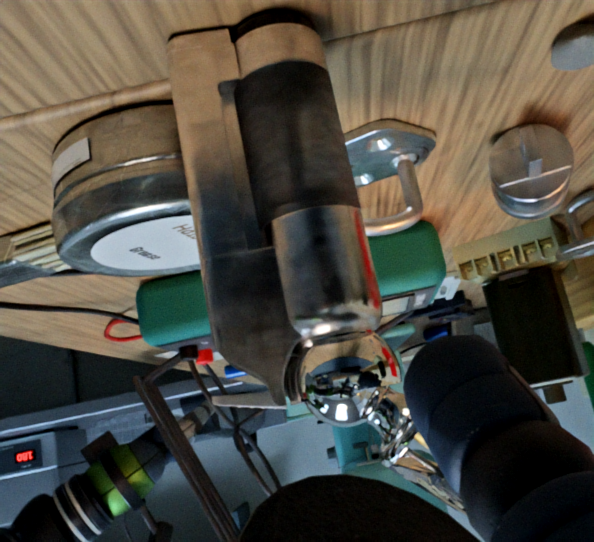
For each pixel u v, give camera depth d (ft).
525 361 1.216
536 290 1.218
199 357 1.185
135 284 1.079
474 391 0.277
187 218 0.524
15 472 4.569
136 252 0.587
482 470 0.248
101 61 0.451
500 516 0.239
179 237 0.569
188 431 2.065
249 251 0.396
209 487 1.871
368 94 0.578
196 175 0.408
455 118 0.669
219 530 1.681
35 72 0.448
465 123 0.687
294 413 2.277
